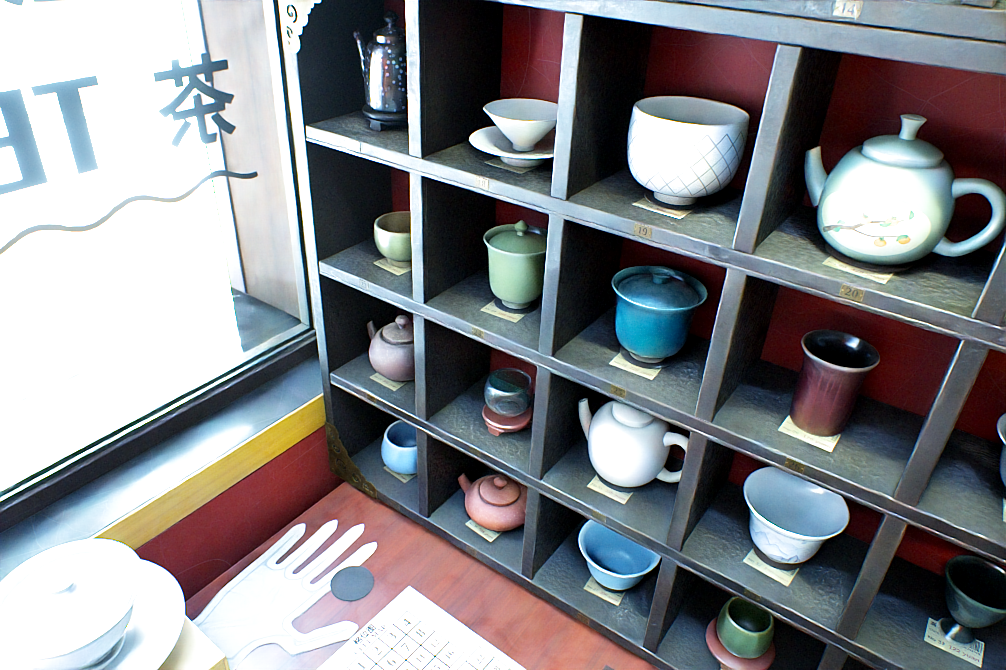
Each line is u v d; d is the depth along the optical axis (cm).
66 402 88.1
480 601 80.5
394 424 93.9
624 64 57.5
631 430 67.7
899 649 57.8
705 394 56.8
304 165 73.6
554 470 73.8
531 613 79.5
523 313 70.9
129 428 79.7
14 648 47.3
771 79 44.6
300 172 74.4
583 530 79.7
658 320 60.0
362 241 83.6
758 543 63.5
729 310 52.6
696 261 65.8
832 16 41.3
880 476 53.1
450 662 73.9
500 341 67.6
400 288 74.4
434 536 88.2
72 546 53.9
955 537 49.6
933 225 45.5
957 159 50.9
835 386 53.9
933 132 51.1
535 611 79.7
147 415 81.1
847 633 58.1
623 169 63.7
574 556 83.2
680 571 69.3
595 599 78.3
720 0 44.4
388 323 92.6
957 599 55.9
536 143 65.9
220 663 53.7
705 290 61.9
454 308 71.4
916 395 59.2
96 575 51.3
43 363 94.7
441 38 61.2
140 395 89.8
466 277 76.5
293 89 69.9
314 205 75.8
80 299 284.5
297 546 86.1
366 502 92.5
